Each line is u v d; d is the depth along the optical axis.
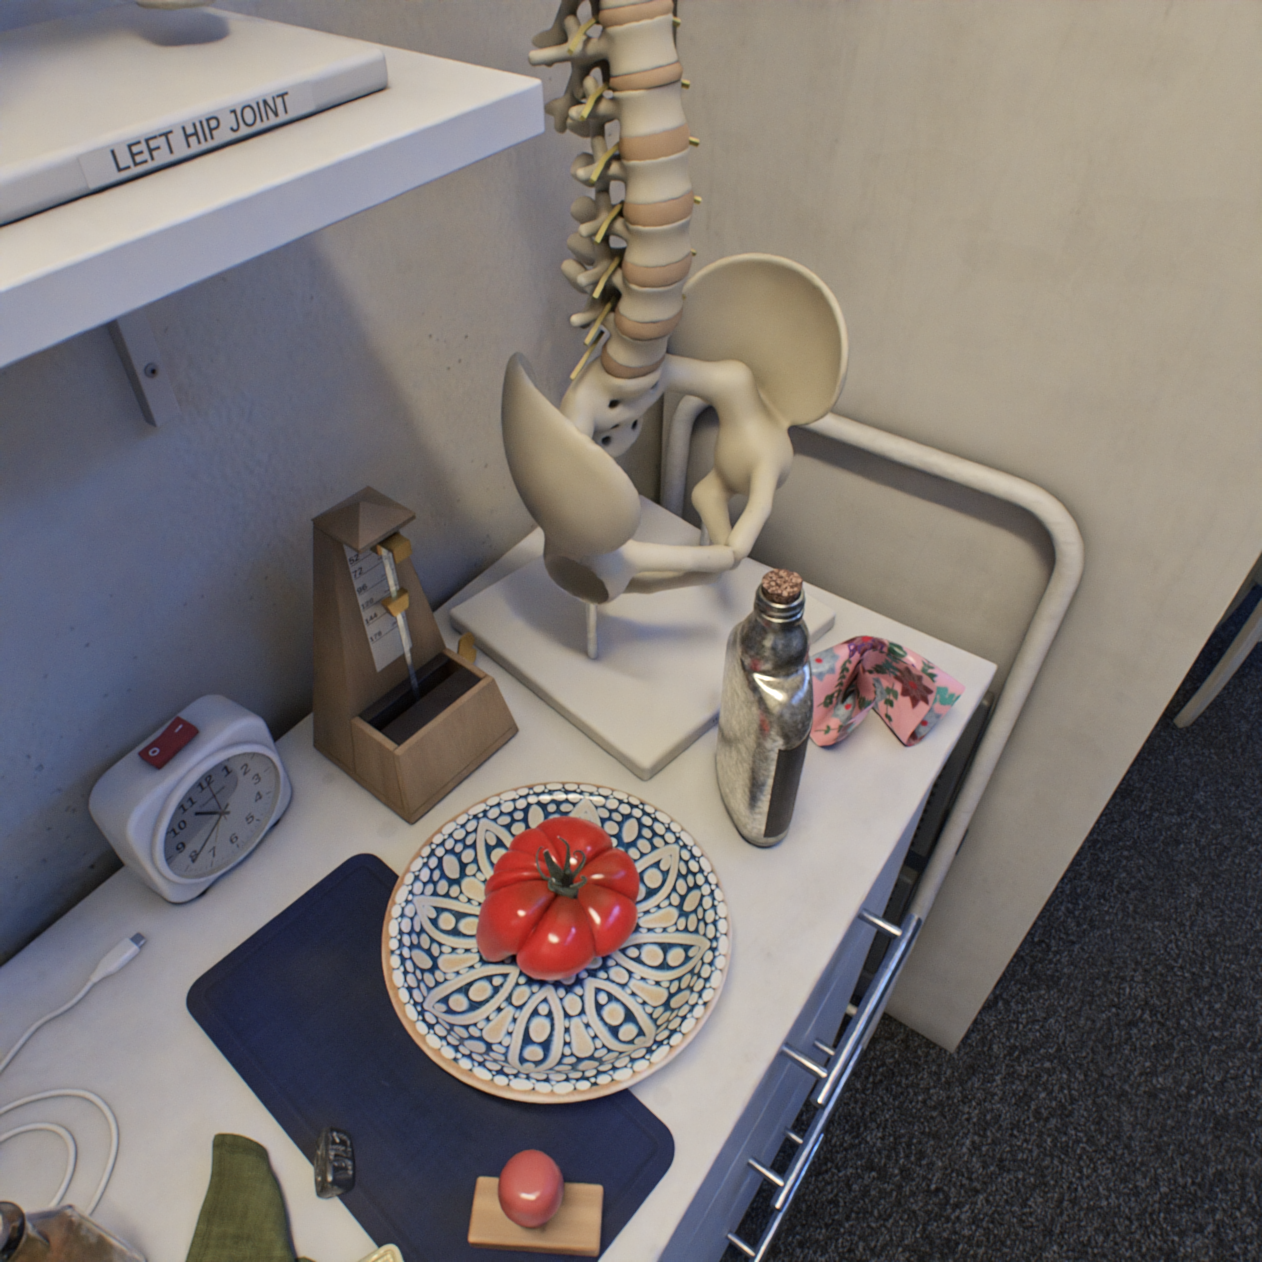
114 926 0.579
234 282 0.540
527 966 0.511
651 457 1.054
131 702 0.600
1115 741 0.877
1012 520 0.806
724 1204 0.826
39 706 0.547
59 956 0.565
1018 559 0.825
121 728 0.602
